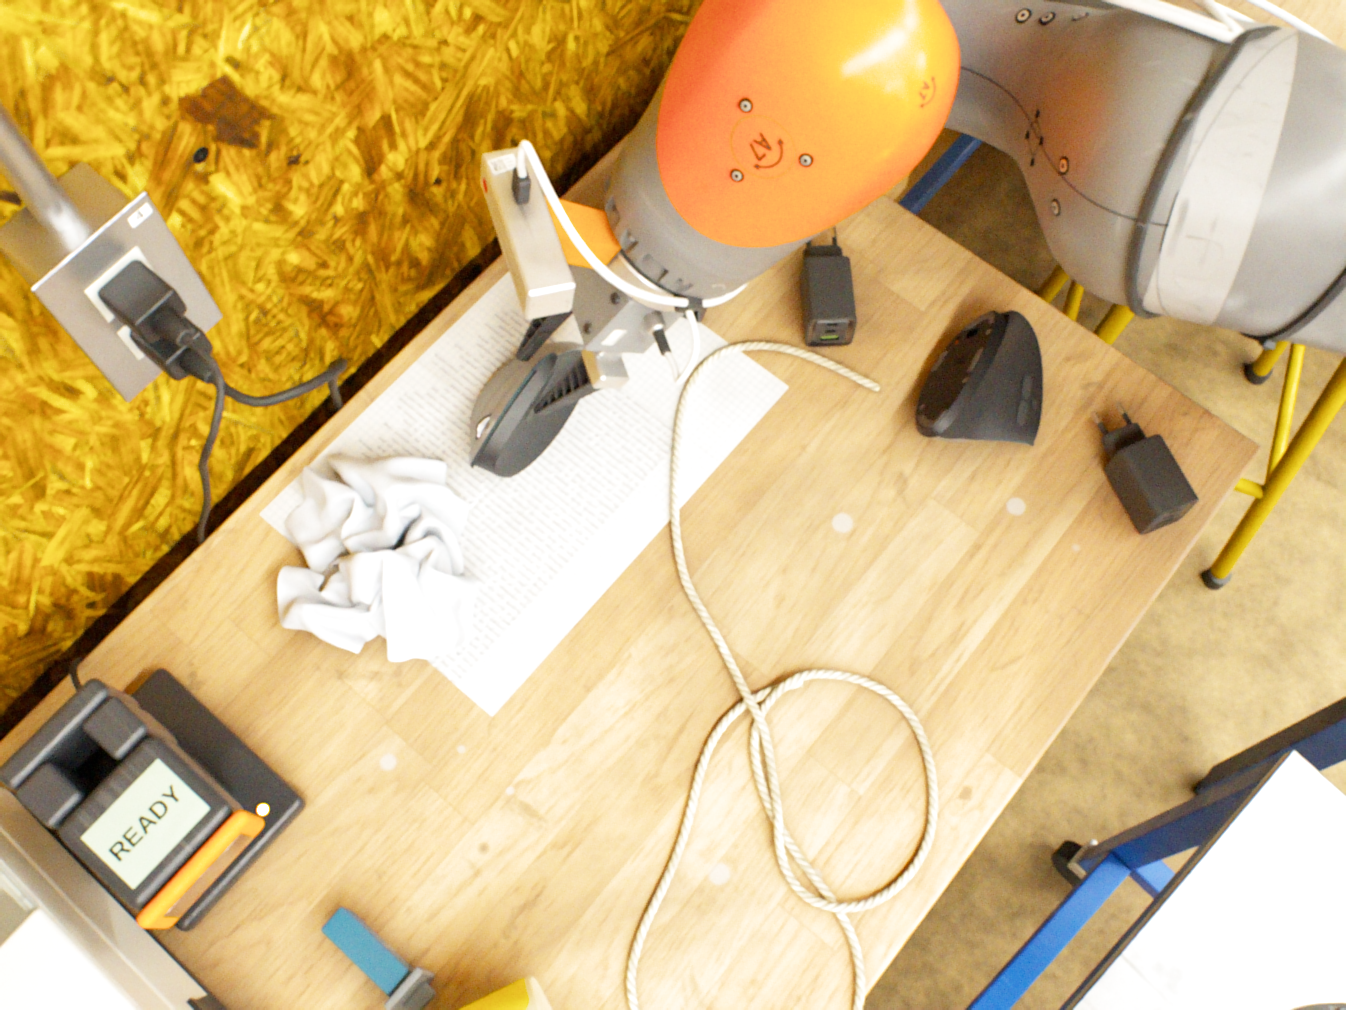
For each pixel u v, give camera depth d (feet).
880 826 2.520
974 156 6.016
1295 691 5.031
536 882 2.479
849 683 2.630
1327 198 1.712
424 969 2.355
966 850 2.501
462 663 2.646
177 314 2.013
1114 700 5.020
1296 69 1.728
